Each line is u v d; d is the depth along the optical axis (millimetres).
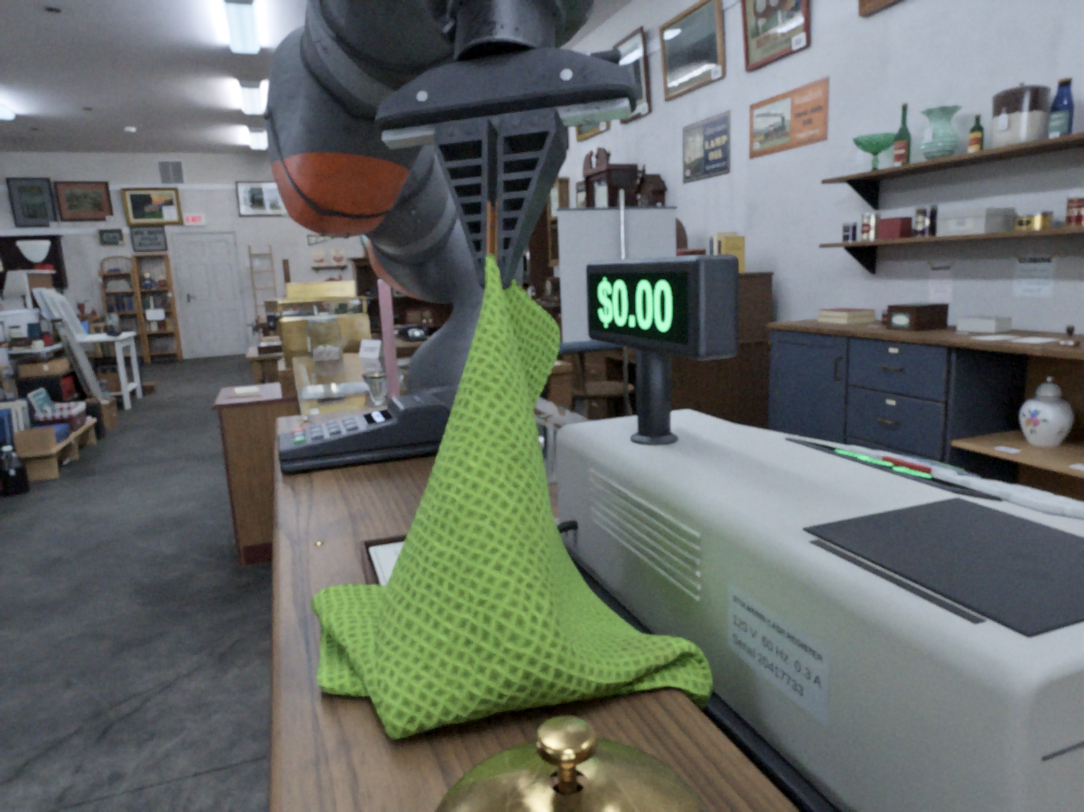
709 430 520
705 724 282
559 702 284
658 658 304
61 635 2617
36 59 6468
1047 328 2880
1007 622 233
